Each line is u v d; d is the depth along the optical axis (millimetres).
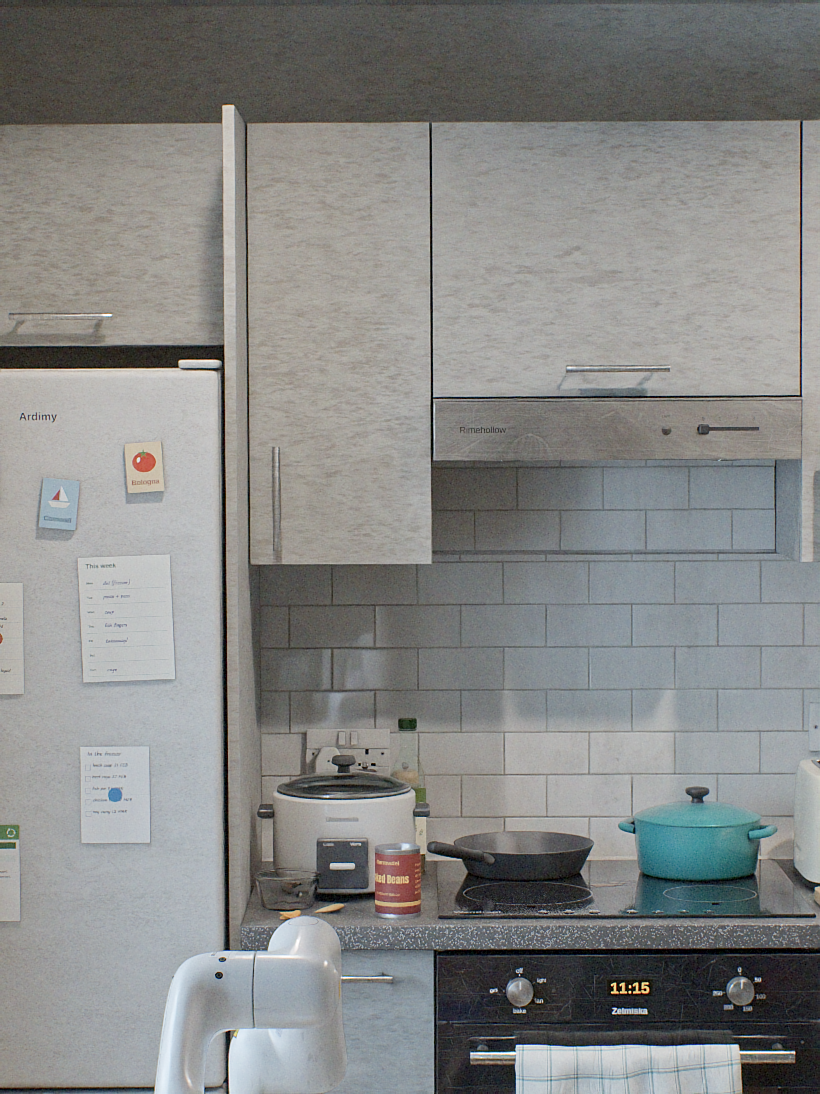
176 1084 2799
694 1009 4383
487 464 4951
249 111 4926
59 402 4306
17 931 4352
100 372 4308
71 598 4323
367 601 4965
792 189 4601
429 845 4602
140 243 4608
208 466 4311
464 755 4980
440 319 4614
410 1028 4430
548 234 4606
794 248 4606
